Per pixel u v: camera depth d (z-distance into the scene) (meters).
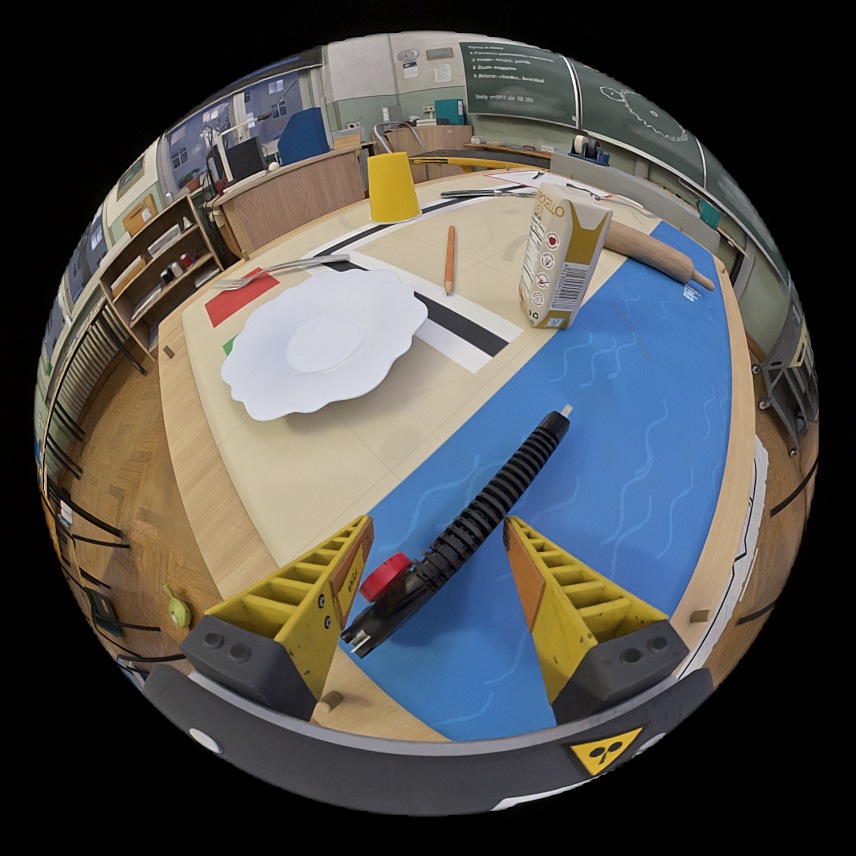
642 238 0.226
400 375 0.178
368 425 0.161
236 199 0.735
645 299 0.214
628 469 0.133
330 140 1.350
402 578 0.081
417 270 0.245
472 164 0.897
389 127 1.677
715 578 0.089
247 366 0.169
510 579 0.114
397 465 0.147
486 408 0.161
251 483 0.145
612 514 0.122
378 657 0.098
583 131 0.999
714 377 0.160
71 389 0.938
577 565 0.062
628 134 0.701
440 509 0.134
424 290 0.225
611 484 0.131
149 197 0.612
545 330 0.192
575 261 0.136
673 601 0.090
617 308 0.205
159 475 0.902
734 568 0.495
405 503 0.136
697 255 0.314
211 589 0.668
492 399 0.164
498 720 0.076
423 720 0.079
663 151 0.589
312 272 0.266
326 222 0.356
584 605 0.052
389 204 0.296
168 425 0.179
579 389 0.163
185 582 0.670
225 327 0.232
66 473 0.951
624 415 0.151
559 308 0.169
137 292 1.191
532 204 0.357
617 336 0.187
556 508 0.129
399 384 0.175
